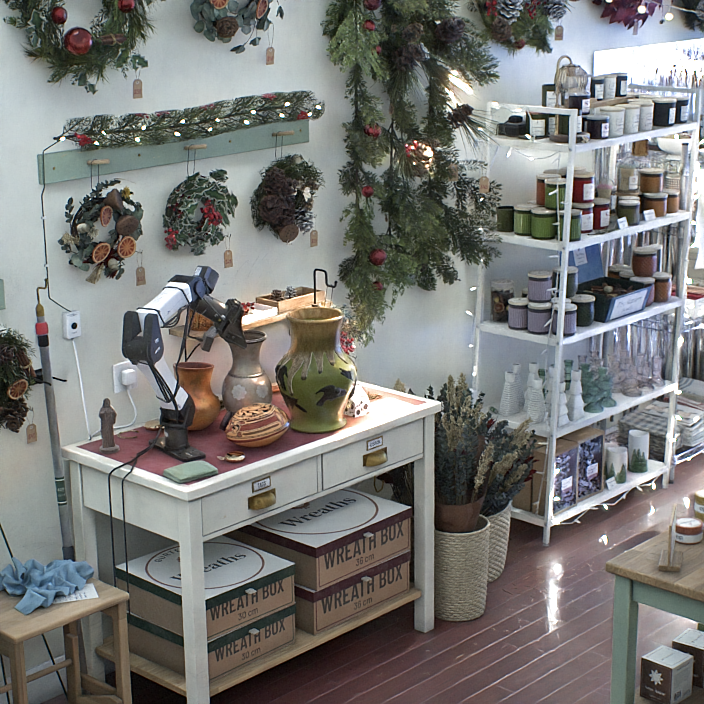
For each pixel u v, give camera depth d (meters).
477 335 5.567
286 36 4.749
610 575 5.289
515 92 5.607
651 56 6.183
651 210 5.627
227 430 4.313
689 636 3.593
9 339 4.095
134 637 4.450
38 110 4.145
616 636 3.442
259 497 4.234
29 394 4.213
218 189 4.526
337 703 4.462
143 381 4.575
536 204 5.424
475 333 5.572
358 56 4.991
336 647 4.802
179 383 4.448
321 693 4.521
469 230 5.357
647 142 6.183
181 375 4.434
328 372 4.383
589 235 5.380
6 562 4.327
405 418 4.608
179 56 4.461
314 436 4.427
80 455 4.310
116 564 4.622
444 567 4.913
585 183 5.407
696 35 6.410
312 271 5.010
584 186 5.408
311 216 4.821
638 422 6.224
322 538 4.554
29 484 4.339
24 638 3.873
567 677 4.592
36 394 4.303
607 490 5.792
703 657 3.533
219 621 4.278
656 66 6.216
